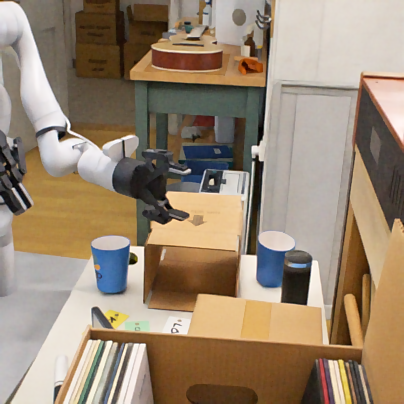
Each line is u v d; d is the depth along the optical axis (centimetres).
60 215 353.5
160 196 122.0
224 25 353.0
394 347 61.3
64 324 131.8
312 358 74.3
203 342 74.6
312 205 248.2
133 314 136.0
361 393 67.3
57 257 184.2
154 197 122.2
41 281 171.7
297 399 76.9
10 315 156.6
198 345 74.9
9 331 150.5
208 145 399.9
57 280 172.5
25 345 145.7
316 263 159.1
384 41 222.4
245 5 341.1
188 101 291.6
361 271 140.8
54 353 122.9
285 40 224.7
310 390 72.2
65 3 681.1
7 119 143.9
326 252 255.6
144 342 75.3
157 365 76.4
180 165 117.5
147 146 300.7
